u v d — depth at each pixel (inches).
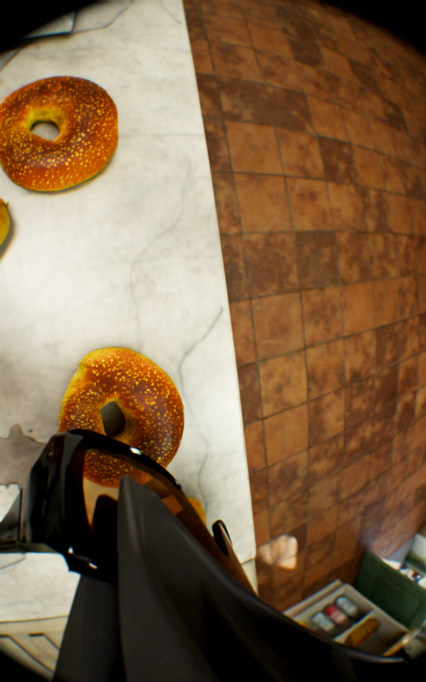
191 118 8.90
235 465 11.68
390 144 60.45
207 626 2.21
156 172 8.84
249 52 42.43
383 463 74.88
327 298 57.07
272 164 48.36
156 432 8.97
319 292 56.07
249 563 13.19
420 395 77.59
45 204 7.70
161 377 9.07
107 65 7.28
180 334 10.03
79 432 3.95
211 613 2.36
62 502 2.83
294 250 52.62
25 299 7.96
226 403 11.08
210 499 11.49
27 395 8.35
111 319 9.10
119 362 8.53
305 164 51.01
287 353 55.25
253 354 52.30
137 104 8.09
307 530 66.74
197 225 9.68
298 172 50.65
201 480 11.18
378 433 70.98
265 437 56.10
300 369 56.83
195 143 9.14
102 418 9.41
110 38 6.95
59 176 6.92
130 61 7.54
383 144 59.31
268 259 50.78
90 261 8.57
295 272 53.28
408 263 67.01
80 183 8.00
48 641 9.61
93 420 8.38
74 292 8.53
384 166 60.04
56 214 7.90
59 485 3.02
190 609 2.29
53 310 8.35
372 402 67.63
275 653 2.31
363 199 58.04
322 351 58.41
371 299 62.37
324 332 57.94
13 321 7.90
